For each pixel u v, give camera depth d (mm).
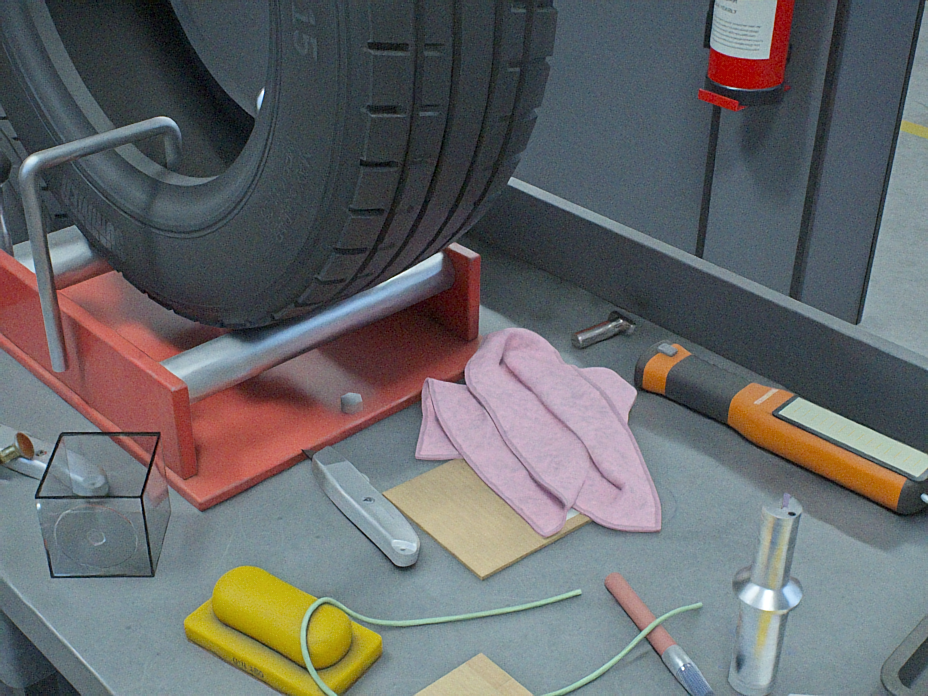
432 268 1195
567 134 3191
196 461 1050
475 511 1033
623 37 2953
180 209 1062
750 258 2809
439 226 980
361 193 874
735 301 1203
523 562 989
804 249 2694
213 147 1304
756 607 828
